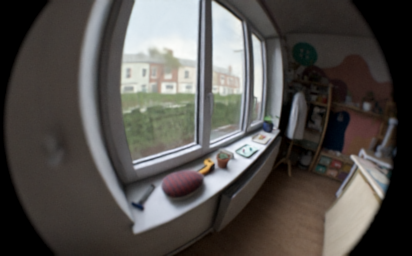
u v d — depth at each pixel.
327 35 0.725
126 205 0.298
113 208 0.206
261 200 1.136
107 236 0.175
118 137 0.395
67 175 0.116
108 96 0.332
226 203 0.558
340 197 0.375
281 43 1.139
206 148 0.783
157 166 0.555
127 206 0.306
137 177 0.505
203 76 0.626
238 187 0.618
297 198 0.964
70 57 0.088
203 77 0.628
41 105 0.063
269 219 0.813
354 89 0.638
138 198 0.395
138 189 0.450
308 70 1.381
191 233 0.569
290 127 1.344
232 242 0.635
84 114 0.151
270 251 0.428
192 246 0.613
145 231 0.247
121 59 0.323
